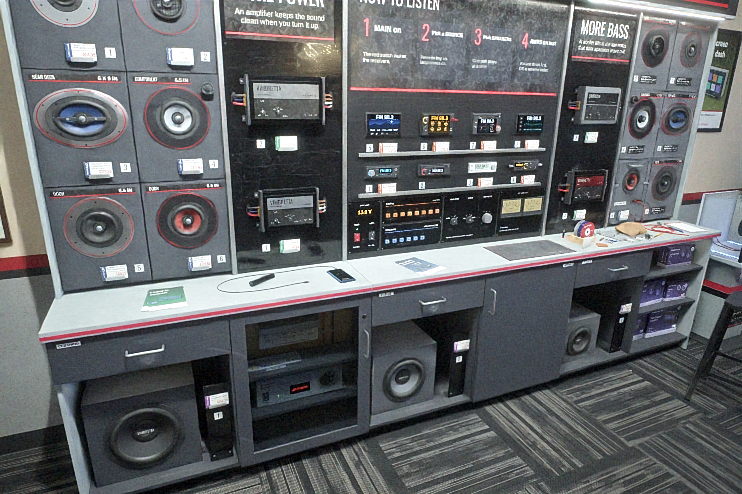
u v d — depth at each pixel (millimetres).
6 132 1940
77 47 1703
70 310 1809
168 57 1830
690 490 2171
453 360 2583
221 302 1910
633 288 3058
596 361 3052
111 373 1787
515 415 2674
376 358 2396
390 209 2435
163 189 1972
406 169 2411
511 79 2512
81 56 1716
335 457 2336
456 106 2424
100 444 1944
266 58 1990
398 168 2372
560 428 2574
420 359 2517
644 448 2434
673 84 3021
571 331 2958
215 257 2143
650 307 3184
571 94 2705
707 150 3821
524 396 2846
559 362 2848
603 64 2738
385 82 2233
